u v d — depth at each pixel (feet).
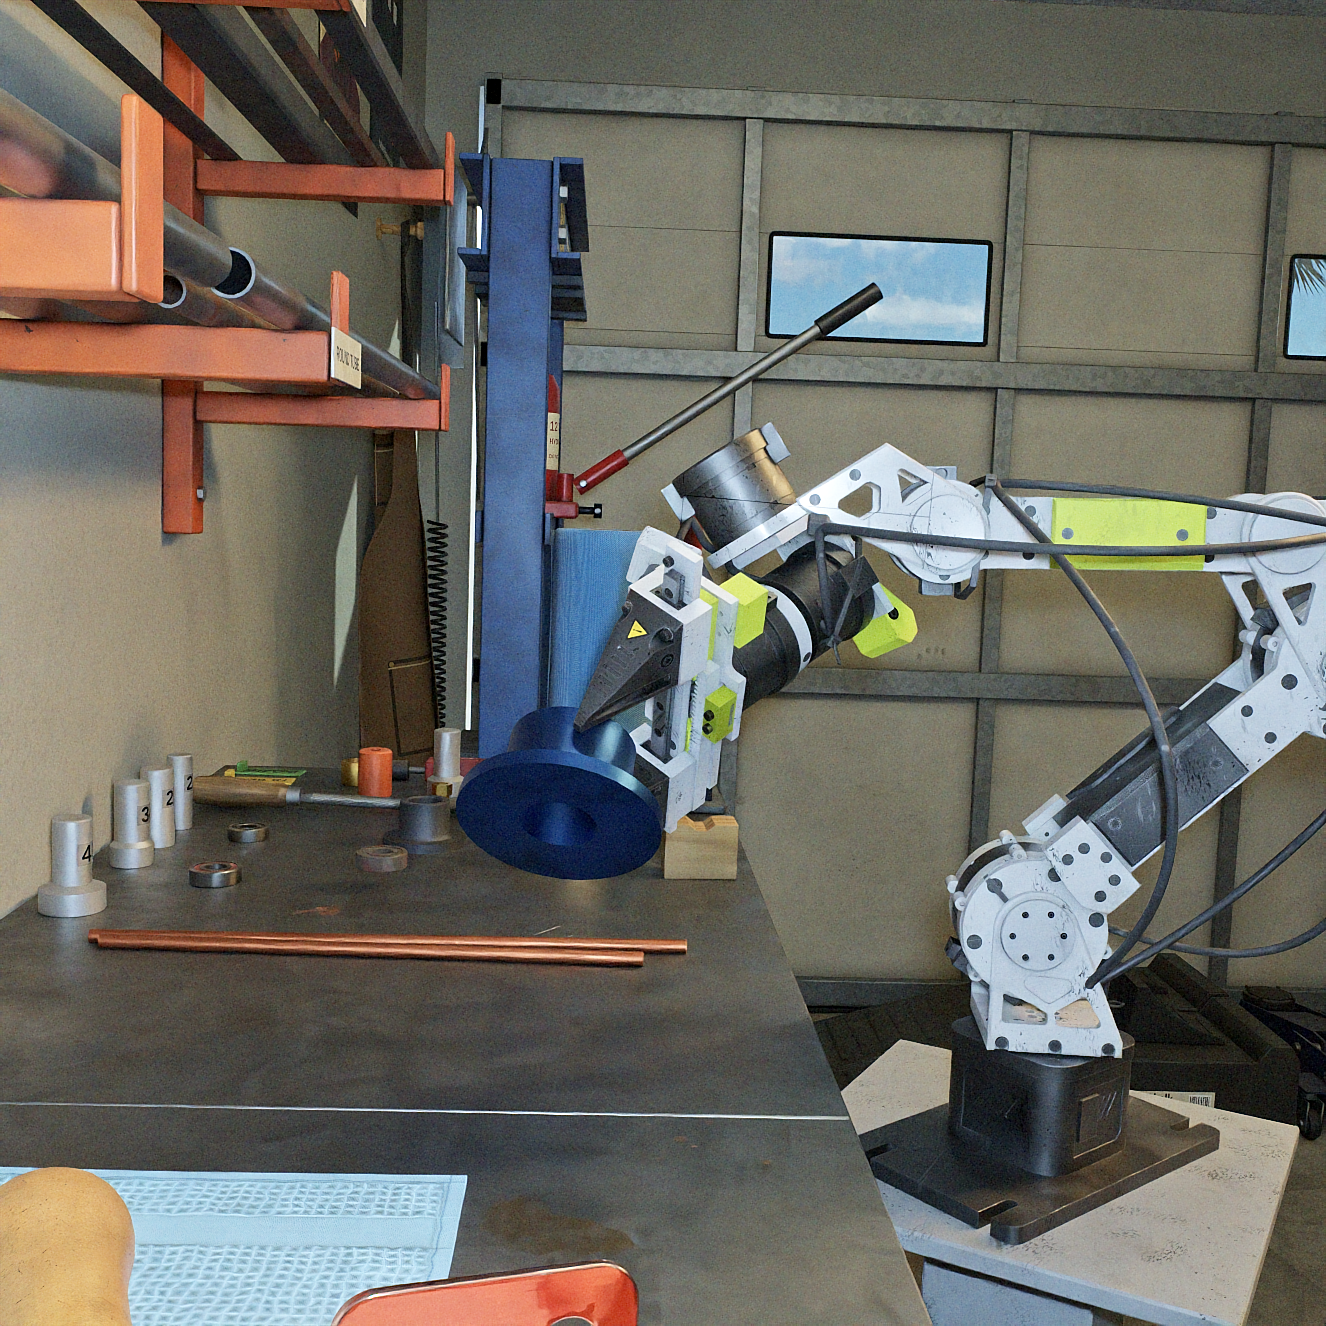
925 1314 1.820
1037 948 2.695
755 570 11.092
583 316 7.322
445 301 9.760
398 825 4.417
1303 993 11.500
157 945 3.134
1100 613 2.329
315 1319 1.747
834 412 10.987
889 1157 2.754
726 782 11.187
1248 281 10.999
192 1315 1.746
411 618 8.791
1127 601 11.224
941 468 2.767
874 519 2.649
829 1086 2.531
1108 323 10.993
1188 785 2.658
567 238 6.941
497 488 5.932
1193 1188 2.742
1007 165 10.842
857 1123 2.980
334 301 2.791
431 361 10.888
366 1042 2.658
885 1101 3.096
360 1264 1.876
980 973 2.741
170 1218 1.976
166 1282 1.817
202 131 4.214
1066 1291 2.408
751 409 10.896
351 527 8.138
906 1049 3.401
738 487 2.696
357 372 2.959
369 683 8.629
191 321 3.059
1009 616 11.202
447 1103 2.403
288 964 3.081
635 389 10.914
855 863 11.364
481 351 10.736
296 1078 2.483
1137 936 2.454
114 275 1.600
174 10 3.155
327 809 4.605
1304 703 2.643
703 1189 2.132
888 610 2.779
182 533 4.658
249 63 3.616
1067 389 10.927
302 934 3.197
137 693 4.469
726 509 2.708
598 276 10.816
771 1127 2.355
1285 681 2.642
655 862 4.073
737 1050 2.684
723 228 10.813
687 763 2.630
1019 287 10.872
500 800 2.337
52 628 3.762
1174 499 2.568
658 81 10.735
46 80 3.610
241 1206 2.016
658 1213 2.055
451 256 9.872
